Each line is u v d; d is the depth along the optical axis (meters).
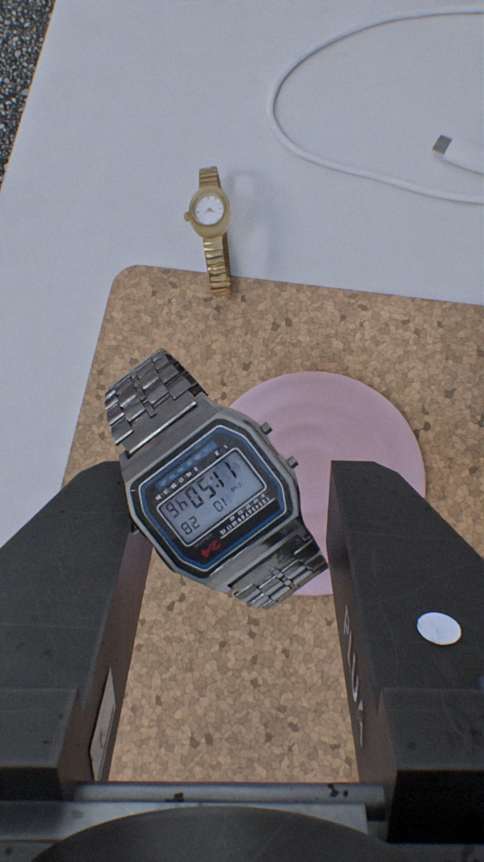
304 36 0.352
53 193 0.352
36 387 0.329
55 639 0.118
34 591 0.128
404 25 0.344
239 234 0.331
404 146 0.329
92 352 0.329
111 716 0.124
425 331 0.303
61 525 0.145
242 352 0.314
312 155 0.331
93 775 0.111
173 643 0.289
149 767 0.279
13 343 0.336
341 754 0.270
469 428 0.291
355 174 0.327
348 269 0.319
